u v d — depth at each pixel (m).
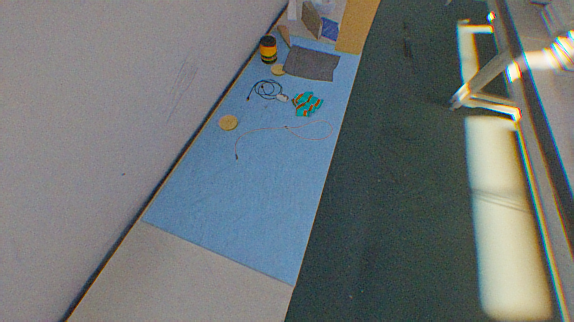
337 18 1.503
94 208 0.649
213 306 0.652
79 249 0.645
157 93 0.739
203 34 0.866
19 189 0.464
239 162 0.906
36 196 0.498
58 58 0.457
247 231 0.764
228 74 1.156
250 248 0.736
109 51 0.549
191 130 0.997
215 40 0.954
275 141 0.963
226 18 0.980
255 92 1.118
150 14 0.623
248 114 1.041
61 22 0.443
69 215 0.584
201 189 0.842
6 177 0.438
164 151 0.866
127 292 0.666
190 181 0.858
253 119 1.026
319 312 1.221
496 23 1.710
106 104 0.584
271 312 0.647
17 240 0.490
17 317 0.541
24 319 0.559
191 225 0.771
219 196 0.828
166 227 0.767
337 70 1.218
